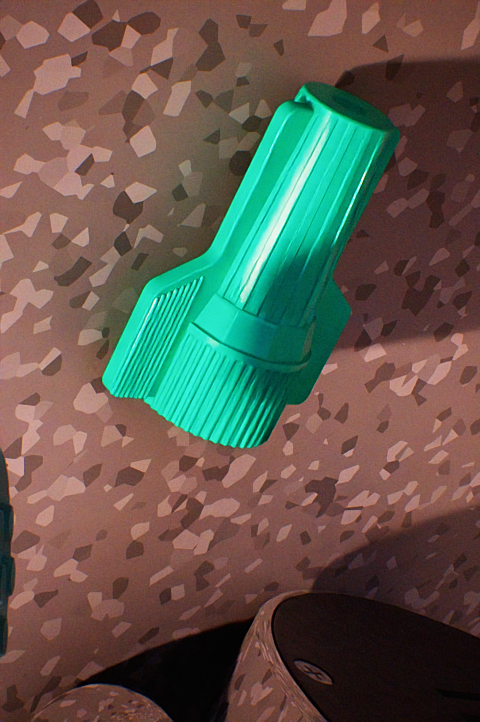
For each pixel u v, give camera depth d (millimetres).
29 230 162
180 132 165
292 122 161
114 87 157
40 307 168
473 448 222
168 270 175
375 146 163
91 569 195
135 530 196
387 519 221
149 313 165
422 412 212
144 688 214
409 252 193
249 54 164
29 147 156
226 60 163
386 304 196
